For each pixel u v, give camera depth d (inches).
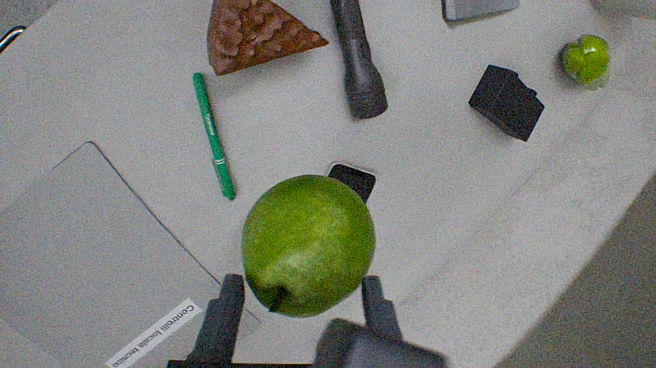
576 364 19.20
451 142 23.09
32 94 9.40
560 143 31.16
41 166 10.31
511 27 22.65
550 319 21.64
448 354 22.28
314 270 8.04
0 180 9.29
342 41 15.59
